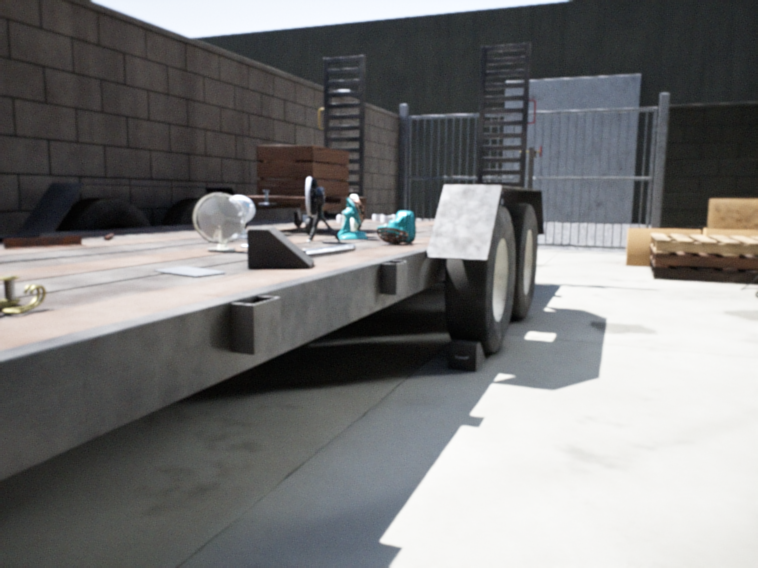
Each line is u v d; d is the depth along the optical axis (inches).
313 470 62.30
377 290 75.32
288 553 47.83
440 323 135.36
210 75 185.85
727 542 50.21
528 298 141.36
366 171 302.82
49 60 134.21
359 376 94.88
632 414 79.77
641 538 50.63
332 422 75.53
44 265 69.80
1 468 29.92
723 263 205.60
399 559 47.24
